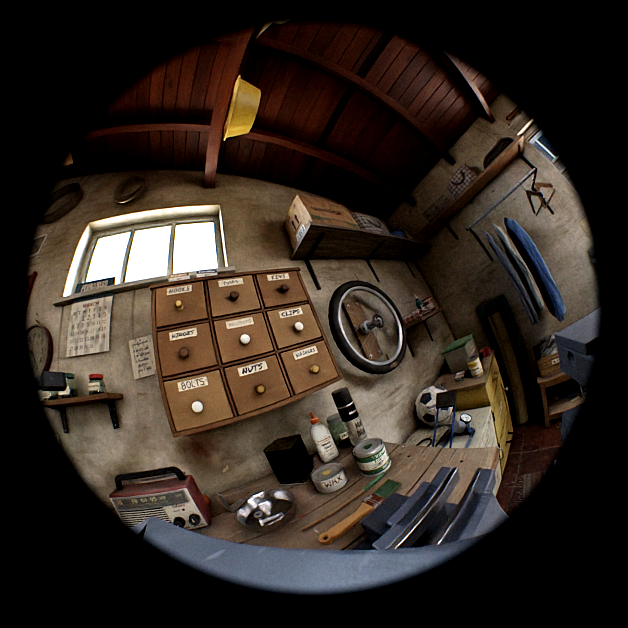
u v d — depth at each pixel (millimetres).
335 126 922
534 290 526
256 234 957
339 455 492
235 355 478
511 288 917
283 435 572
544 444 342
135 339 471
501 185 768
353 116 848
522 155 505
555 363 468
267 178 1262
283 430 581
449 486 114
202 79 428
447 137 906
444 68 362
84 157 400
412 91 608
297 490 347
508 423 628
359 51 392
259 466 480
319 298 935
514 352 882
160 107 472
